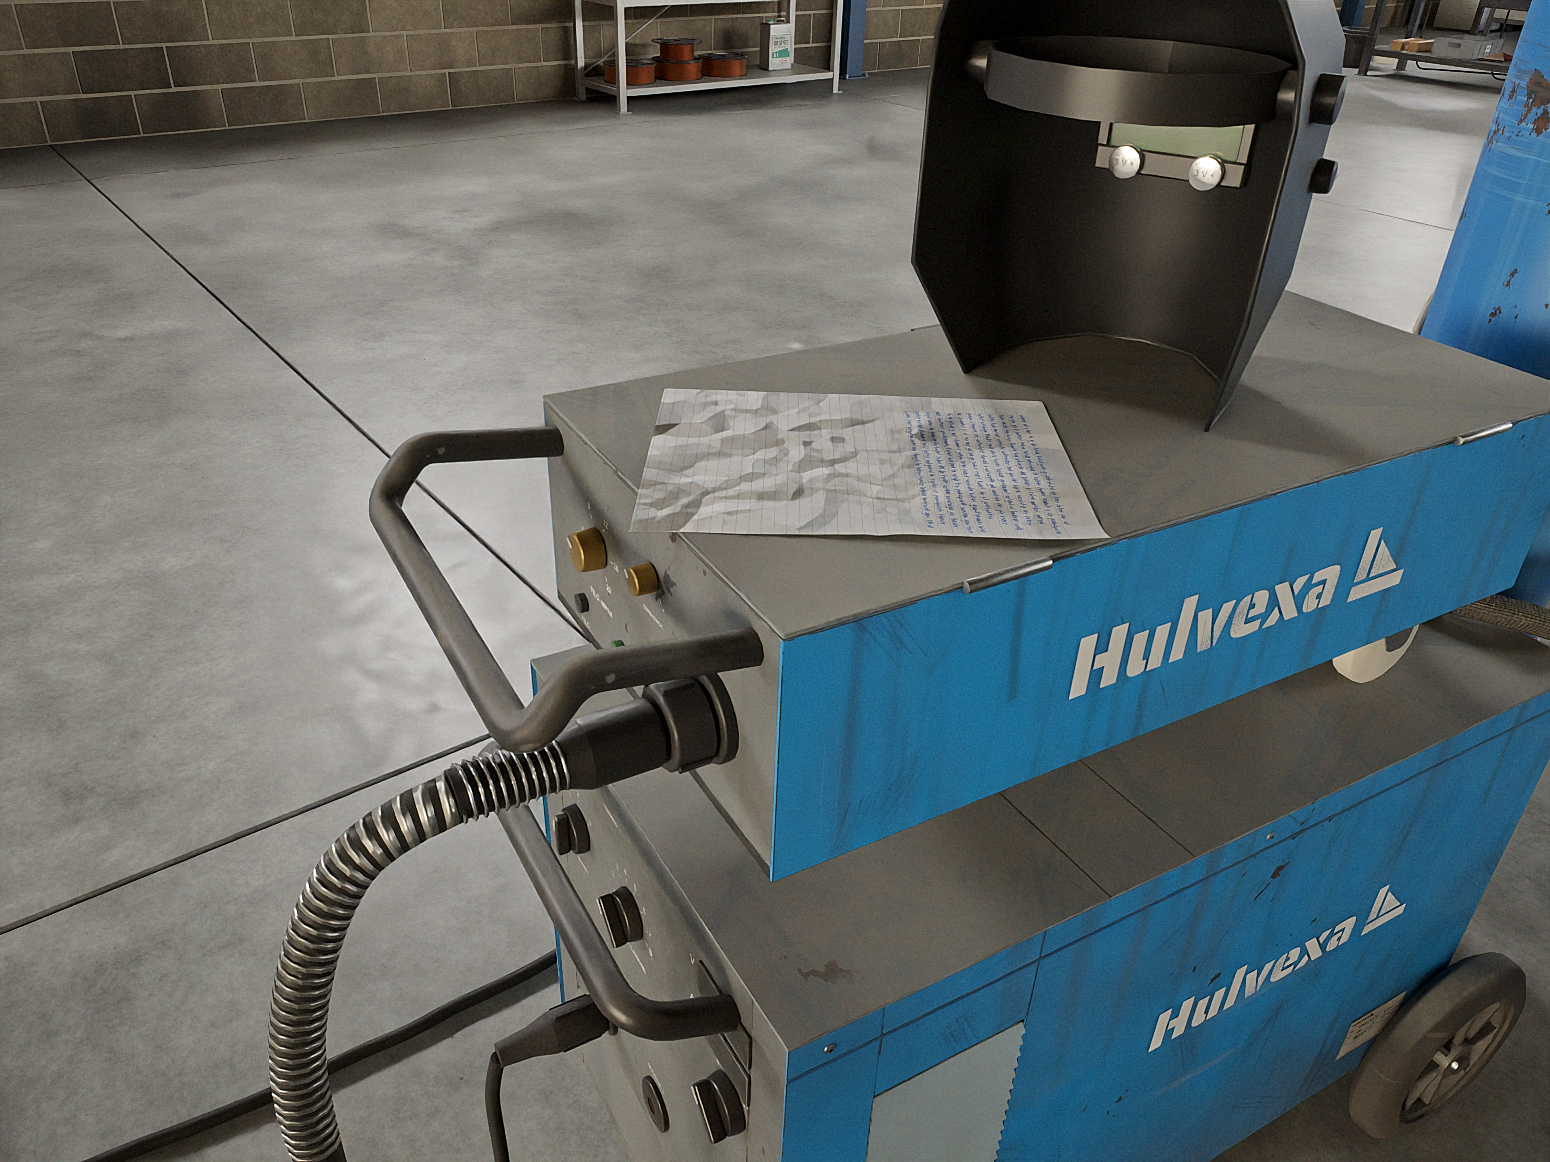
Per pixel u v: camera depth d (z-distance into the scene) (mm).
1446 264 1169
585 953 763
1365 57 8650
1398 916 1110
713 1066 842
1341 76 671
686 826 851
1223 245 891
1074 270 954
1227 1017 1014
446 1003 1398
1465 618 1125
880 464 760
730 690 666
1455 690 1023
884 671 640
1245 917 932
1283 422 841
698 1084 815
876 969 745
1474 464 860
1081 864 829
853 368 908
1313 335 1006
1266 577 791
